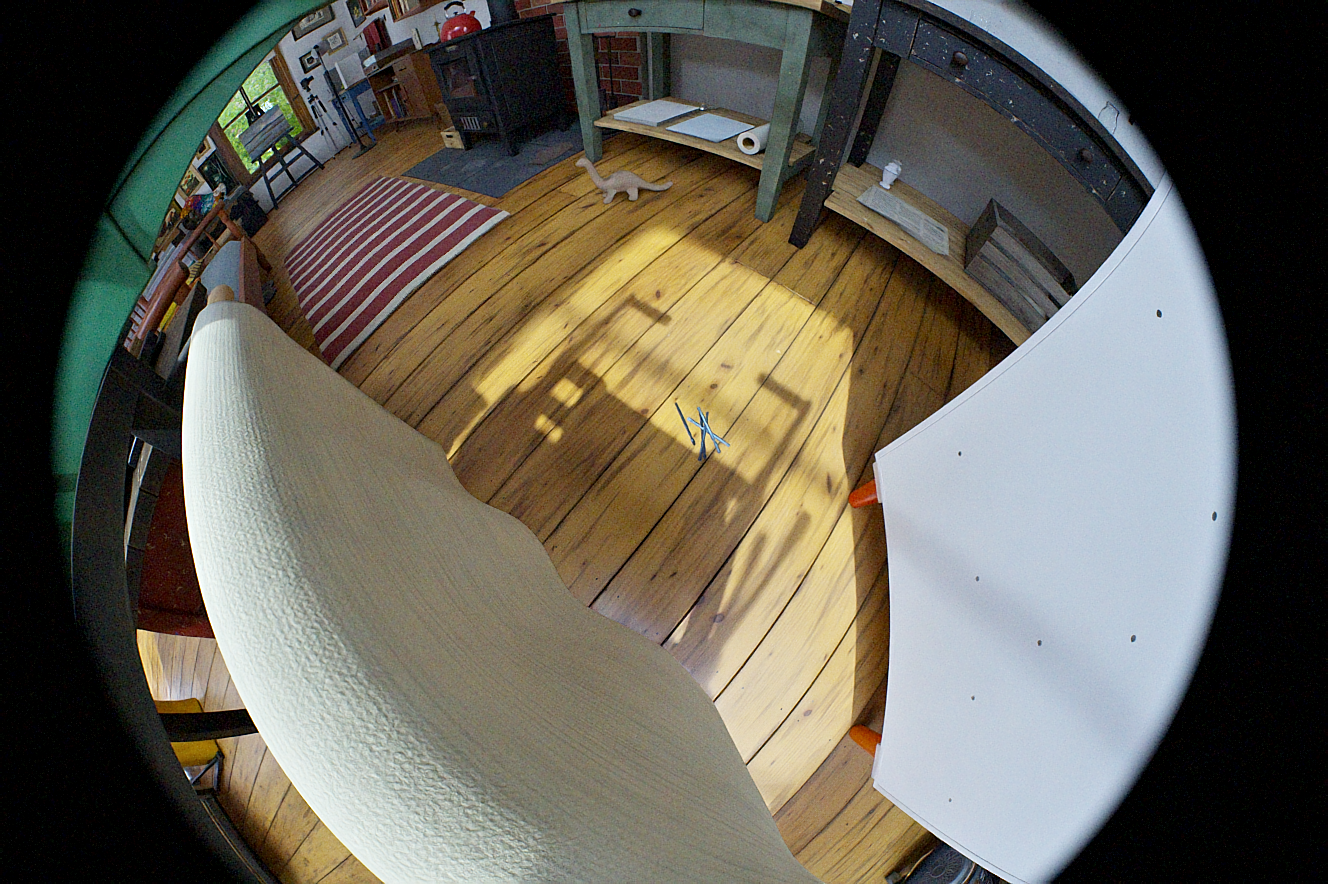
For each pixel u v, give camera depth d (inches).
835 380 30.88
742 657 23.19
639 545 26.88
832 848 15.28
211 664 19.15
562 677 4.66
